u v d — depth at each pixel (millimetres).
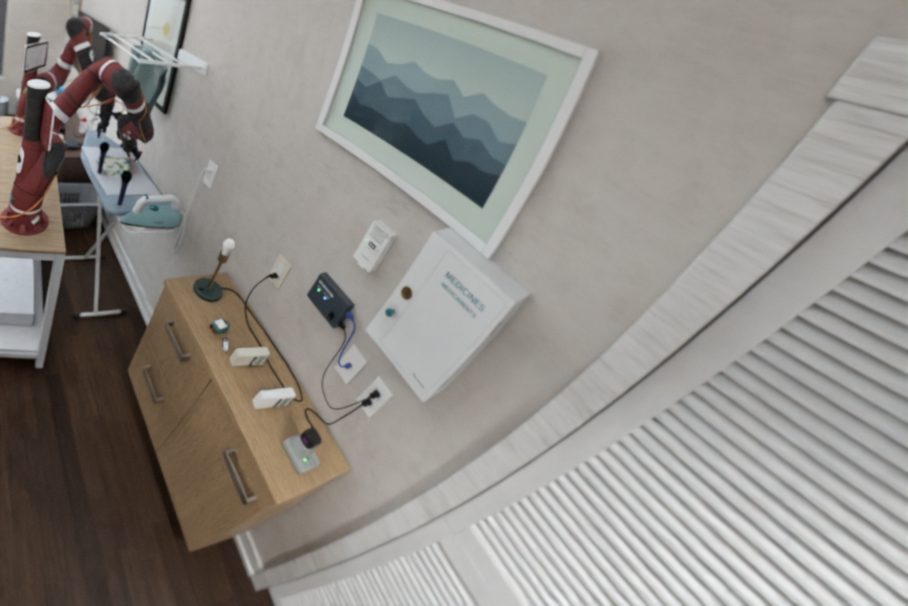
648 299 237
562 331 370
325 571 765
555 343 378
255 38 1423
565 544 250
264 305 1337
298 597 821
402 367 659
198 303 1418
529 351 427
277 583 890
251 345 1240
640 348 230
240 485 874
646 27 242
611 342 280
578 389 309
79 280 2583
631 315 258
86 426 1691
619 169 300
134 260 2577
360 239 943
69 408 1773
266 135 1381
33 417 1717
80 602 994
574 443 300
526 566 291
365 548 643
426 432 616
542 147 439
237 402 1042
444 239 609
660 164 236
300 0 1164
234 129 1581
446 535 474
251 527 1047
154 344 1587
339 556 711
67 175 3208
